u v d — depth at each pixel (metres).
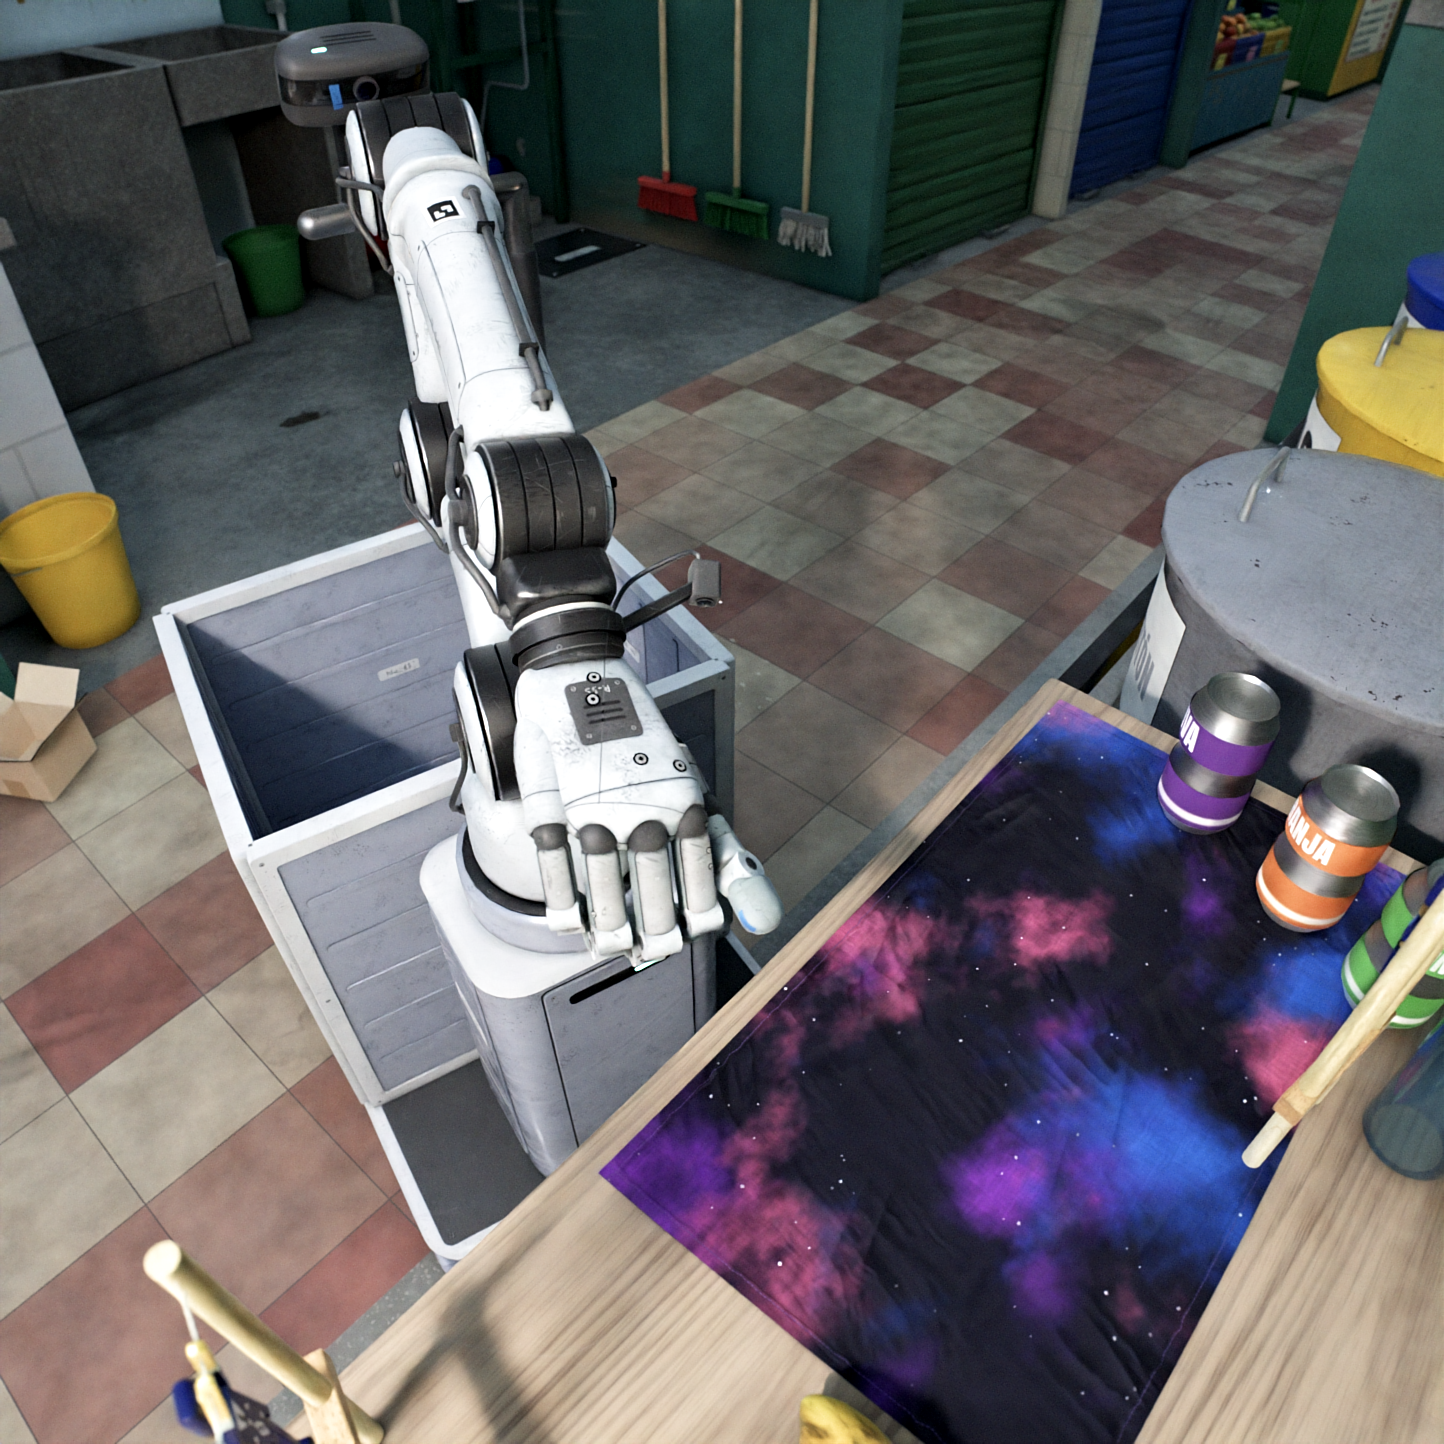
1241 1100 0.639
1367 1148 0.614
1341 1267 0.562
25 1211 1.366
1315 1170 0.605
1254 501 1.102
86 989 1.634
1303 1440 0.498
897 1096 0.644
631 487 2.774
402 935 1.153
